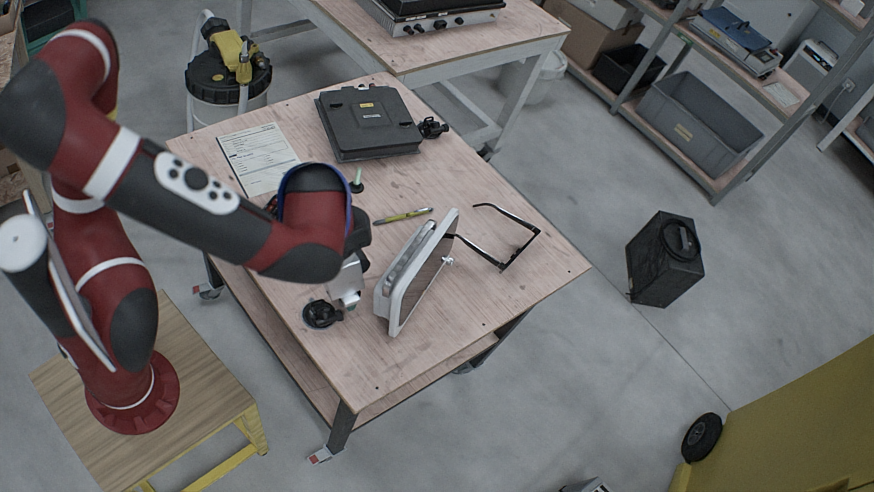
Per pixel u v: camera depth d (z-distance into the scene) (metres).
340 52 2.730
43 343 1.564
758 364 2.190
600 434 1.860
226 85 1.575
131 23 2.571
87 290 0.742
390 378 0.996
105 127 0.507
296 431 1.645
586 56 2.897
